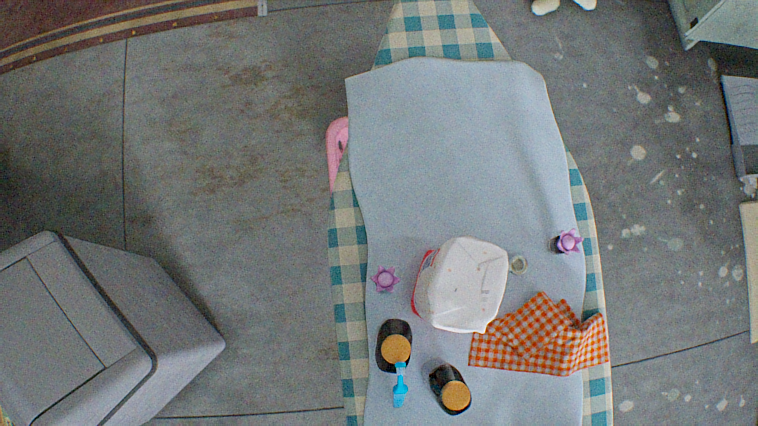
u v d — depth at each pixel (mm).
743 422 1607
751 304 1659
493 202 788
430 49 817
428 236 780
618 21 1787
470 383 753
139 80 1711
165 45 1729
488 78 812
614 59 1765
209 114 1701
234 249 1649
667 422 1607
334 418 1591
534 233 784
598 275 780
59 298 925
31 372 802
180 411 1580
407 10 825
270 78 1721
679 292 1666
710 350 1642
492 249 604
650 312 1655
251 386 1597
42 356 835
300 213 1668
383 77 808
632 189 1706
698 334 1649
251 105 1708
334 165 1463
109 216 1651
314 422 1588
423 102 805
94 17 1736
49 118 1688
